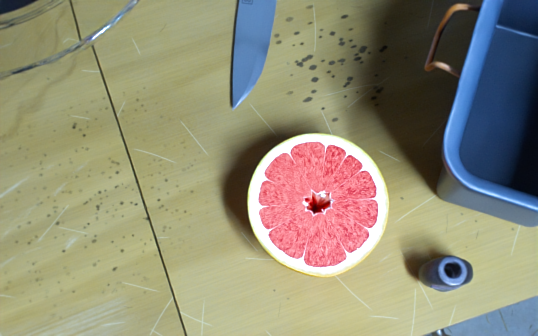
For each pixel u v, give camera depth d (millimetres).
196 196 721
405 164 733
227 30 758
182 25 758
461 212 725
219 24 759
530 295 710
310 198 678
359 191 676
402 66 754
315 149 683
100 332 692
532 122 741
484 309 706
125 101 739
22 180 720
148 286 702
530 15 733
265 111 741
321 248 665
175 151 730
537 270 715
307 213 671
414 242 717
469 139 735
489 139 736
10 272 702
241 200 722
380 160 733
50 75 743
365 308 703
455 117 597
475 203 694
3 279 700
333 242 666
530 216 672
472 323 1588
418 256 715
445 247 717
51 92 739
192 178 725
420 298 706
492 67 751
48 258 705
